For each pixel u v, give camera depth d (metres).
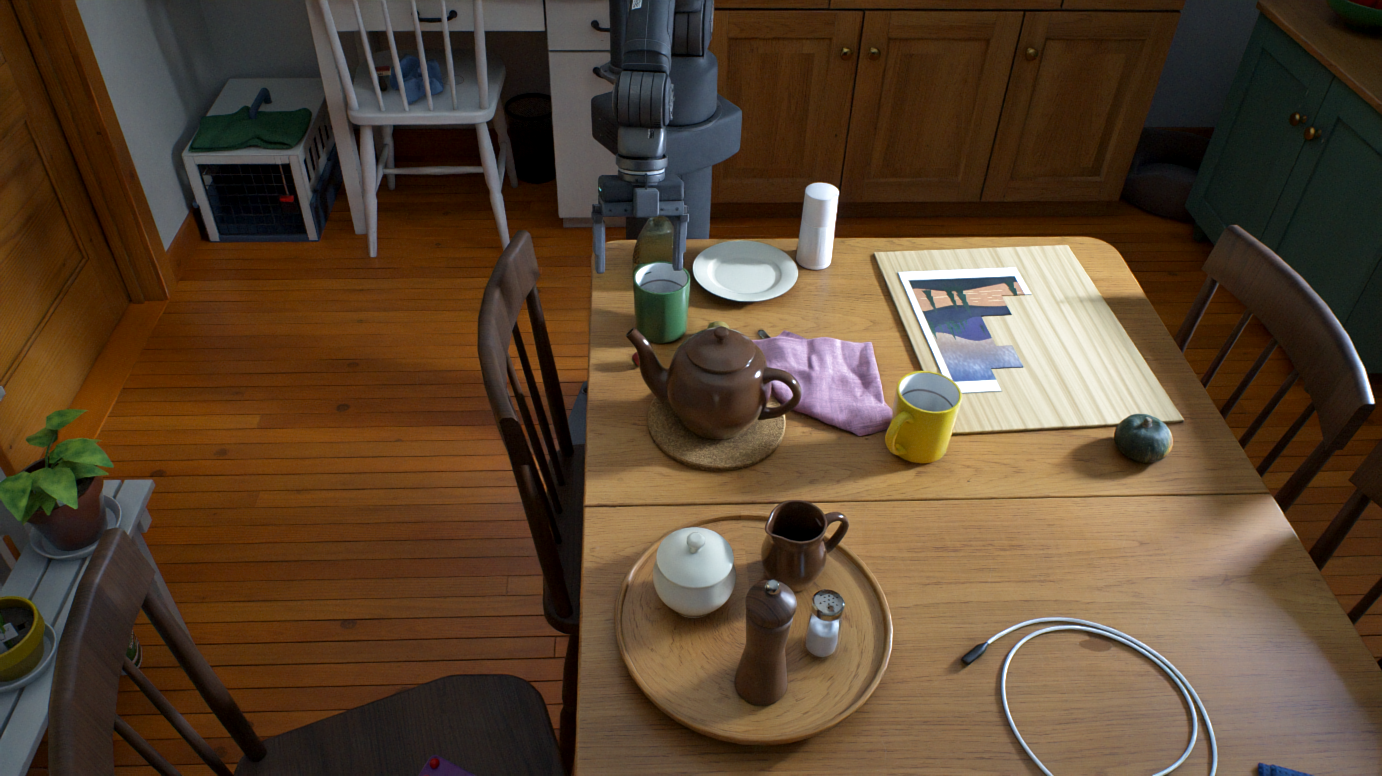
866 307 1.657
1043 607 1.225
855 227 3.213
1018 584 1.250
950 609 1.221
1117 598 1.237
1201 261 3.117
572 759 1.805
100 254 2.685
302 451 2.446
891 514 1.330
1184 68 3.410
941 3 2.767
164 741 1.888
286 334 2.769
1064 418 1.463
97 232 2.671
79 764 0.930
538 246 3.102
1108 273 1.741
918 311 1.638
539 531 1.415
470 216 3.218
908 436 1.370
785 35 2.807
